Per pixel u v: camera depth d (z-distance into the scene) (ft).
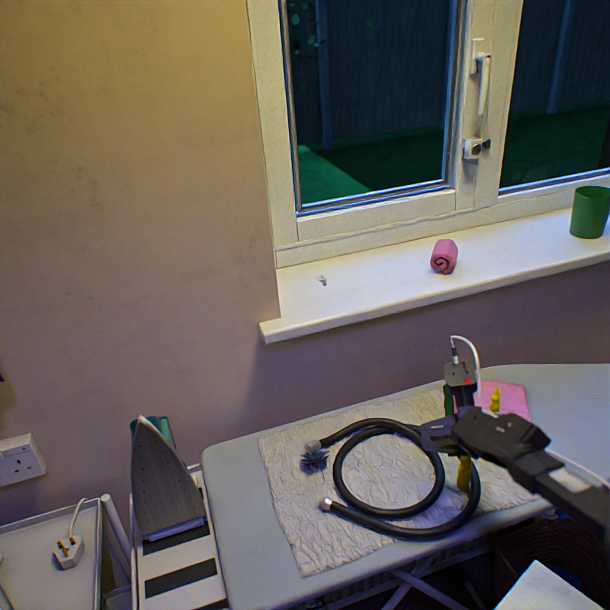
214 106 2.674
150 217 2.846
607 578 4.899
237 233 3.053
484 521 2.884
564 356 4.603
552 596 2.708
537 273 3.790
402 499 3.047
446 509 2.963
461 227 4.449
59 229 2.726
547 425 3.474
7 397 3.096
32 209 2.637
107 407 3.352
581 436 3.368
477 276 3.730
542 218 4.562
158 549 2.942
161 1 2.383
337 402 3.988
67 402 3.241
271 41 3.282
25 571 3.183
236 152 2.823
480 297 3.928
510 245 4.135
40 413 3.218
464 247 4.167
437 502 3.009
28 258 2.747
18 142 2.474
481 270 3.805
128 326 3.121
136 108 2.564
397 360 3.973
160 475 2.741
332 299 3.599
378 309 3.481
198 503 2.936
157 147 2.683
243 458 3.423
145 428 2.558
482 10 3.612
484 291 3.911
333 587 2.653
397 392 3.890
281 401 3.801
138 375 3.309
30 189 2.589
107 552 3.986
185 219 2.914
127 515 3.866
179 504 2.892
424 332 3.920
